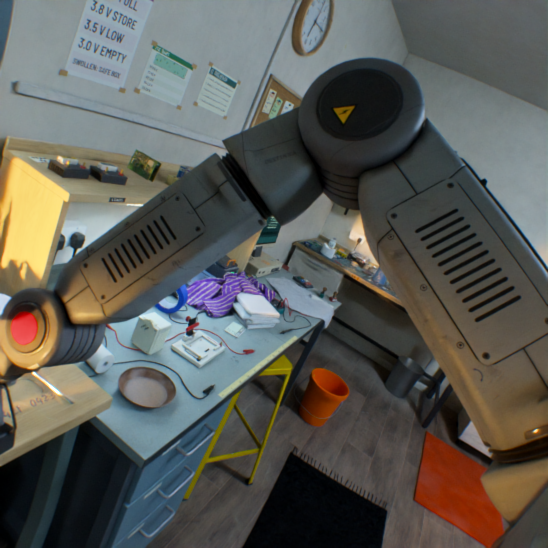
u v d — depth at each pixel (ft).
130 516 3.248
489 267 0.853
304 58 6.516
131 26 3.561
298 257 10.834
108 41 3.445
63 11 2.952
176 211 1.139
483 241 0.874
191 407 3.442
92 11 3.153
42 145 3.309
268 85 5.936
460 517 7.373
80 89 3.470
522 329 0.798
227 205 1.122
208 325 4.792
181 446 3.485
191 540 4.917
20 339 1.111
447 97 10.900
